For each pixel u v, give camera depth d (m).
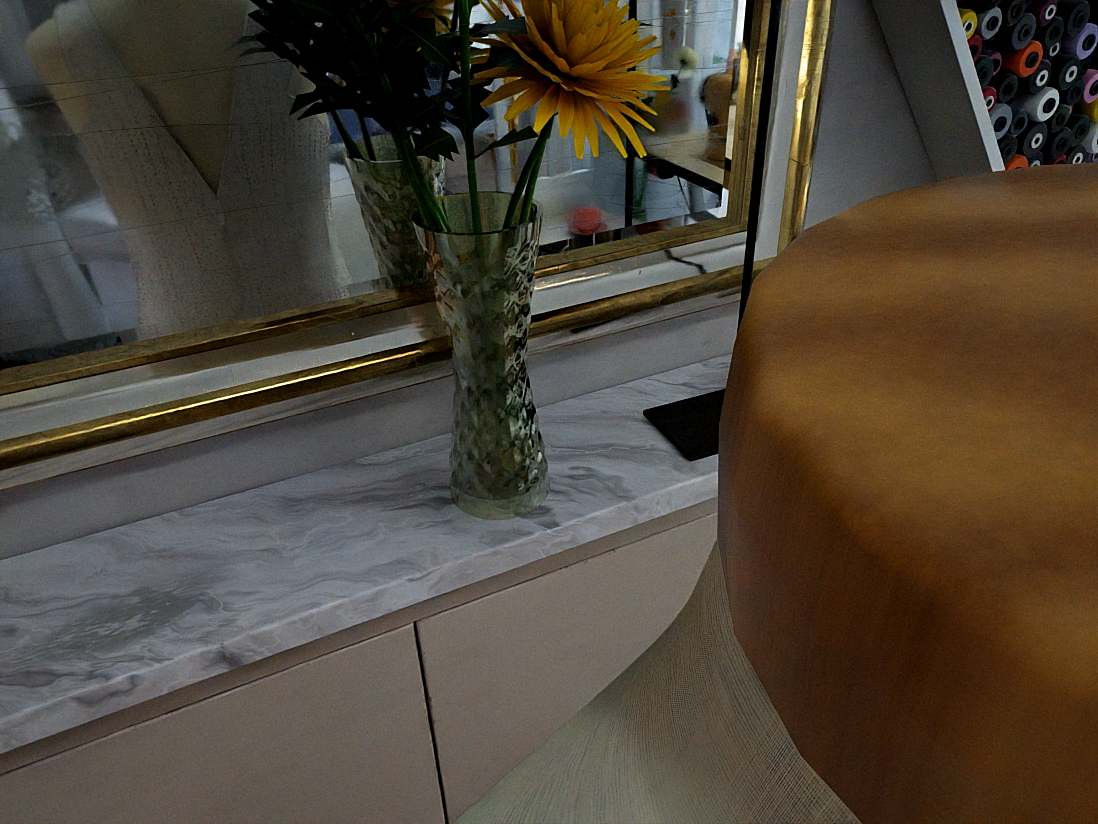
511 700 0.825
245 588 0.646
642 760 0.113
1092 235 0.088
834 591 0.064
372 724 0.754
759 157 0.684
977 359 0.072
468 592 0.728
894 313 0.081
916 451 0.064
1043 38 0.826
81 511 0.698
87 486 0.690
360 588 0.642
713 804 0.096
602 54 0.482
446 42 0.495
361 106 0.526
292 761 0.732
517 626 0.778
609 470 0.759
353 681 0.719
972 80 0.792
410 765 0.804
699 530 0.829
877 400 0.070
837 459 0.065
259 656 0.622
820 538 0.065
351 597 0.635
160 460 0.707
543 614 0.786
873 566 0.059
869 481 0.062
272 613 0.623
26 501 0.675
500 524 0.700
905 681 0.059
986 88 0.828
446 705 0.786
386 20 0.446
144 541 0.697
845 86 0.837
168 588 0.649
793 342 0.080
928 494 0.060
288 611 0.624
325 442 0.768
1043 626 0.050
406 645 0.727
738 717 0.091
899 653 0.059
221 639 0.604
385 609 0.654
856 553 0.061
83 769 0.639
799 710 0.073
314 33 0.502
